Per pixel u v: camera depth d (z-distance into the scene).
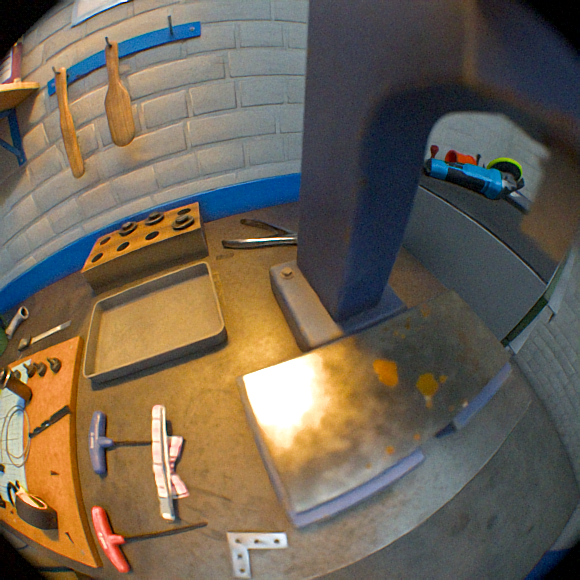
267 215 0.538
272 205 0.570
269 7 0.202
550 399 0.740
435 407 0.169
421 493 0.157
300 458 0.150
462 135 0.612
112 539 0.087
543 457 0.550
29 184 0.230
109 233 0.422
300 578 0.101
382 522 0.142
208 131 0.396
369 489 0.138
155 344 0.292
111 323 0.316
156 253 0.377
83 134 0.255
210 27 0.210
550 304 0.224
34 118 0.138
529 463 0.575
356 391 0.188
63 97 0.144
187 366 0.272
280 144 0.482
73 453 0.154
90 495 0.127
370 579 0.395
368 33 0.062
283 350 0.290
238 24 0.224
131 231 0.401
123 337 0.298
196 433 0.214
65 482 0.115
